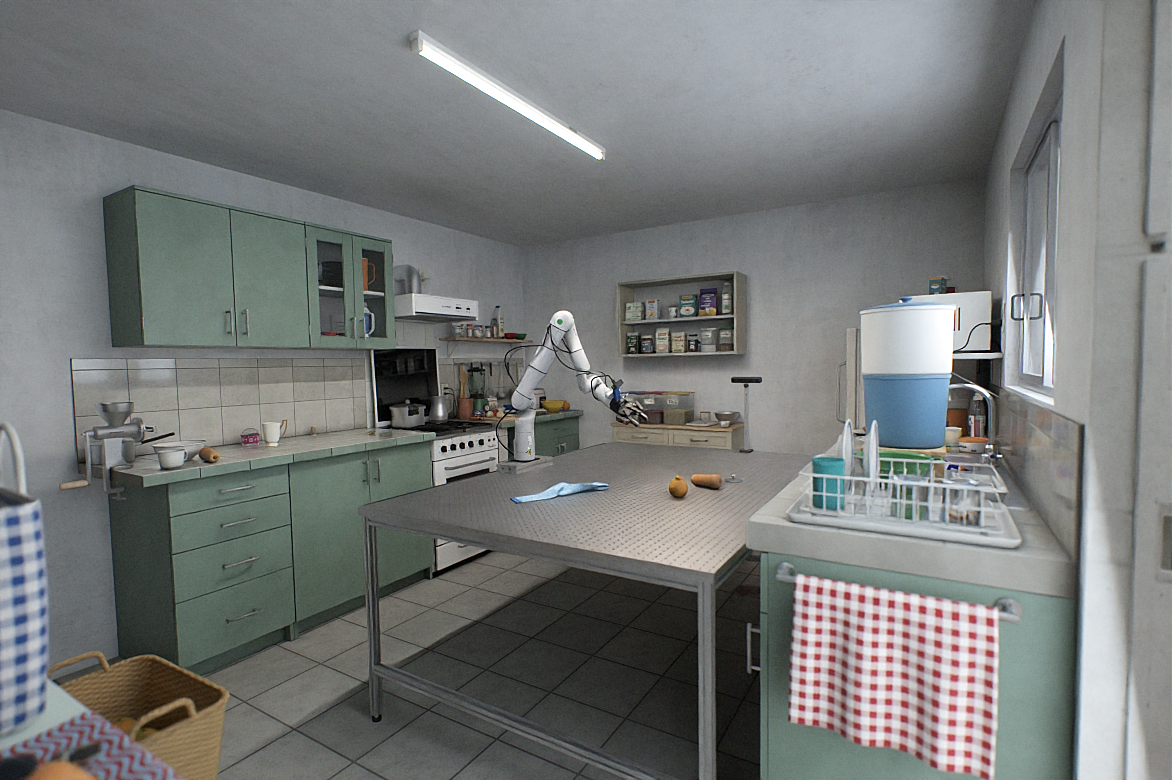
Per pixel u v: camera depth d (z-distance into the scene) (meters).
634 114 2.422
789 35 1.854
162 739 1.061
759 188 3.495
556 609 3.028
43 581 0.883
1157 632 0.974
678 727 2.030
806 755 1.355
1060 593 1.087
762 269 4.027
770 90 2.229
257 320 2.809
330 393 3.507
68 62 1.934
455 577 3.514
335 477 2.892
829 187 3.502
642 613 2.960
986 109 2.438
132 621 2.514
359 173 3.091
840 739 1.313
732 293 4.141
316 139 2.622
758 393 4.092
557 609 3.027
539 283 5.044
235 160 2.865
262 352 3.159
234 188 3.020
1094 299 0.992
